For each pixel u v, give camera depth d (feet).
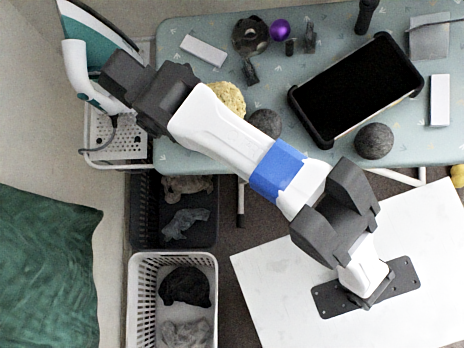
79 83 2.445
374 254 1.908
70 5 2.293
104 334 4.603
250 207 5.637
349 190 1.385
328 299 2.723
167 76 1.562
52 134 3.559
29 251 2.680
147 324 5.447
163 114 1.547
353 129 2.666
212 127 1.500
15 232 2.659
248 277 2.856
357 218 1.548
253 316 2.829
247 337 5.505
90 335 3.538
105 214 4.630
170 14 3.109
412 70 2.566
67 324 3.254
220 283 5.623
